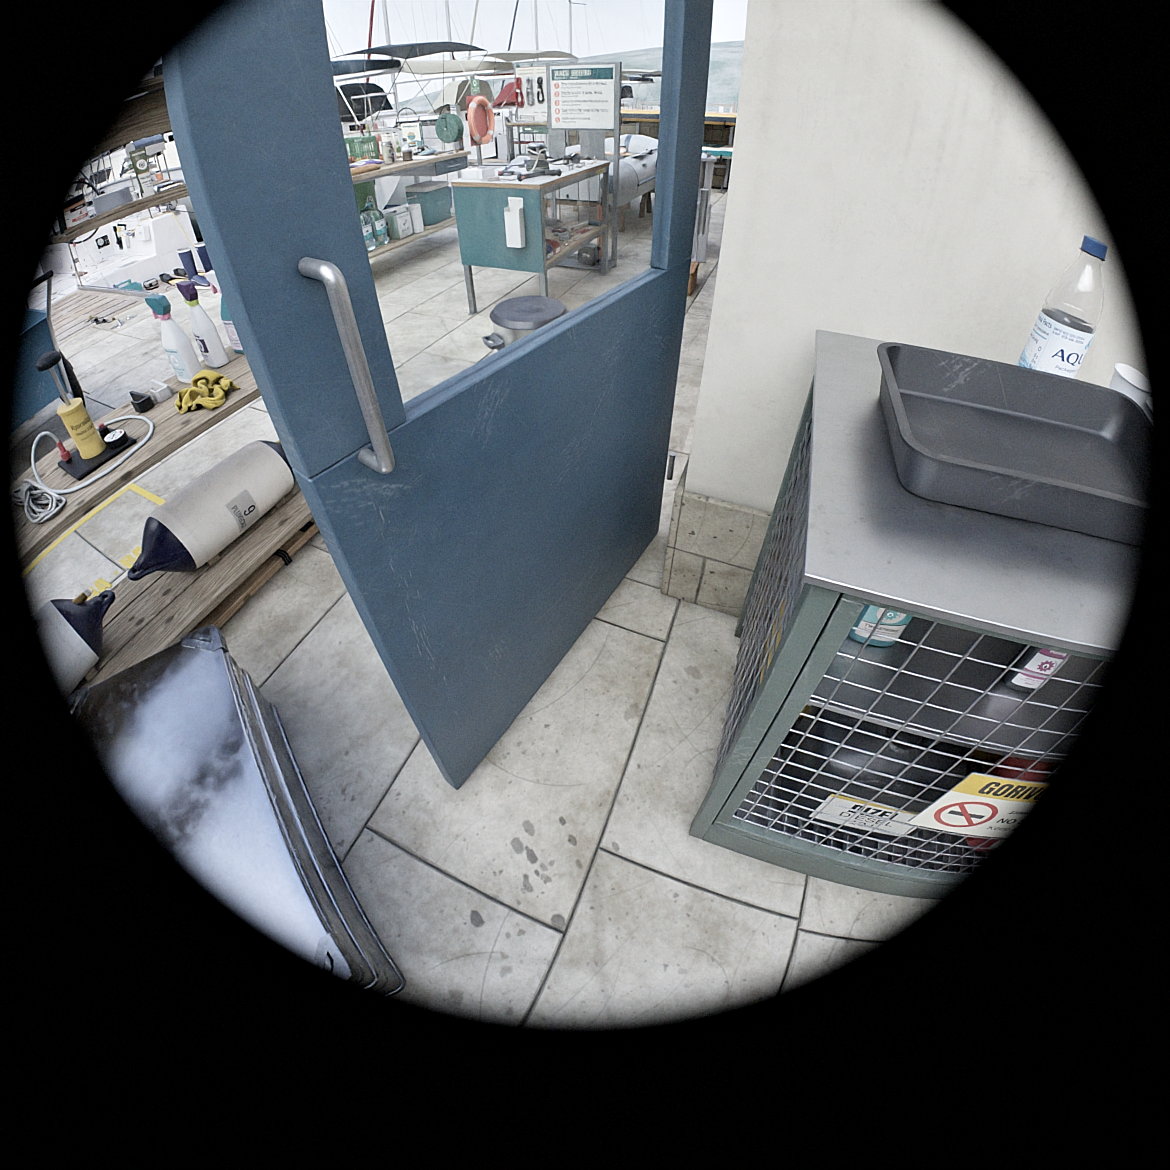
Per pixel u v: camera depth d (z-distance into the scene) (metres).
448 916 0.890
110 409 2.506
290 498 1.665
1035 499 0.473
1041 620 0.399
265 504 1.518
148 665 0.954
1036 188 0.671
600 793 1.097
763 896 0.911
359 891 0.916
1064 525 0.479
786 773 0.963
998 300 0.790
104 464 1.054
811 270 0.897
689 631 1.442
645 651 1.393
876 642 0.716
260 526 1.552
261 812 0.748
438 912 0.896
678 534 1.375
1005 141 0.656
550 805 1.076
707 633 1.435
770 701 0.622
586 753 1.172
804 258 0.890
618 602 1.525
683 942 0.851
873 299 0.880
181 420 1.201
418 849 0.994
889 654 0.710
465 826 1.037
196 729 0.854
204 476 1.412
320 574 1.613
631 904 0.913
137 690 0.904
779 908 0.889
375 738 1.192
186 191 1.178
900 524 0.504
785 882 0.929
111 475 1.020
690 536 1.362
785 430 1.100
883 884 0.850
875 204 0.794
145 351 3.117
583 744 1.189
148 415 1.226
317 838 0.933
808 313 0.942
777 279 0.930
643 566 1.638
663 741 1.191
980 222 0.739
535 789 1.104
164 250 5.533
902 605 0.431
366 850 0.985
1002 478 0.473
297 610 1.497
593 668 1.353
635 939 0.860
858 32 0.662
